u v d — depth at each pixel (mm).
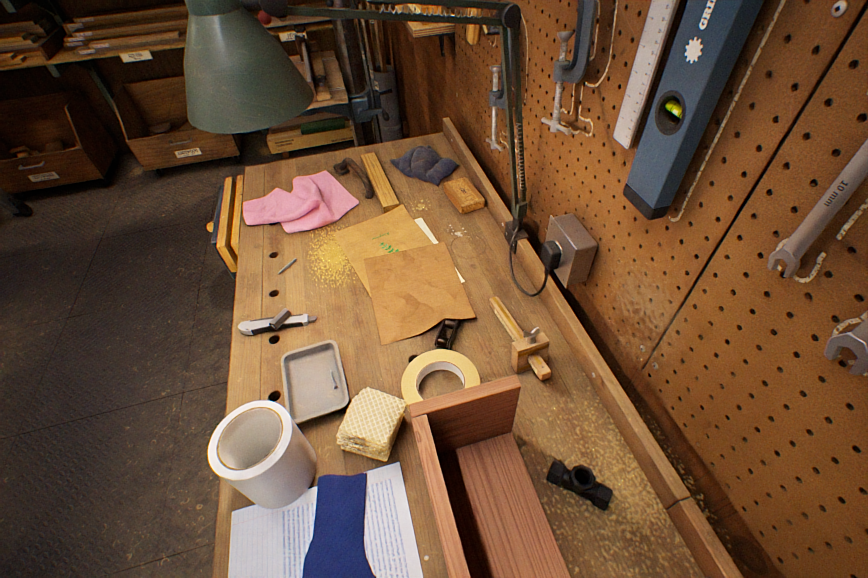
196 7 392
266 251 930
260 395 691
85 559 1306
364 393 624
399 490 580
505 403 532
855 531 346
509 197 1012
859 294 302
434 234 947
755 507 445
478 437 590
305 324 780
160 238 2362
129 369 1776
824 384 343
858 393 319
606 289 635
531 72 708
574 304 804
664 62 427
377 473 597
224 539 549
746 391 422
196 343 1855
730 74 360
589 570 510
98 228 2447
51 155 2484
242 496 584
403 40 1831
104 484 1458
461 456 591
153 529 1356
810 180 317
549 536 521
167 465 1494
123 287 2110
